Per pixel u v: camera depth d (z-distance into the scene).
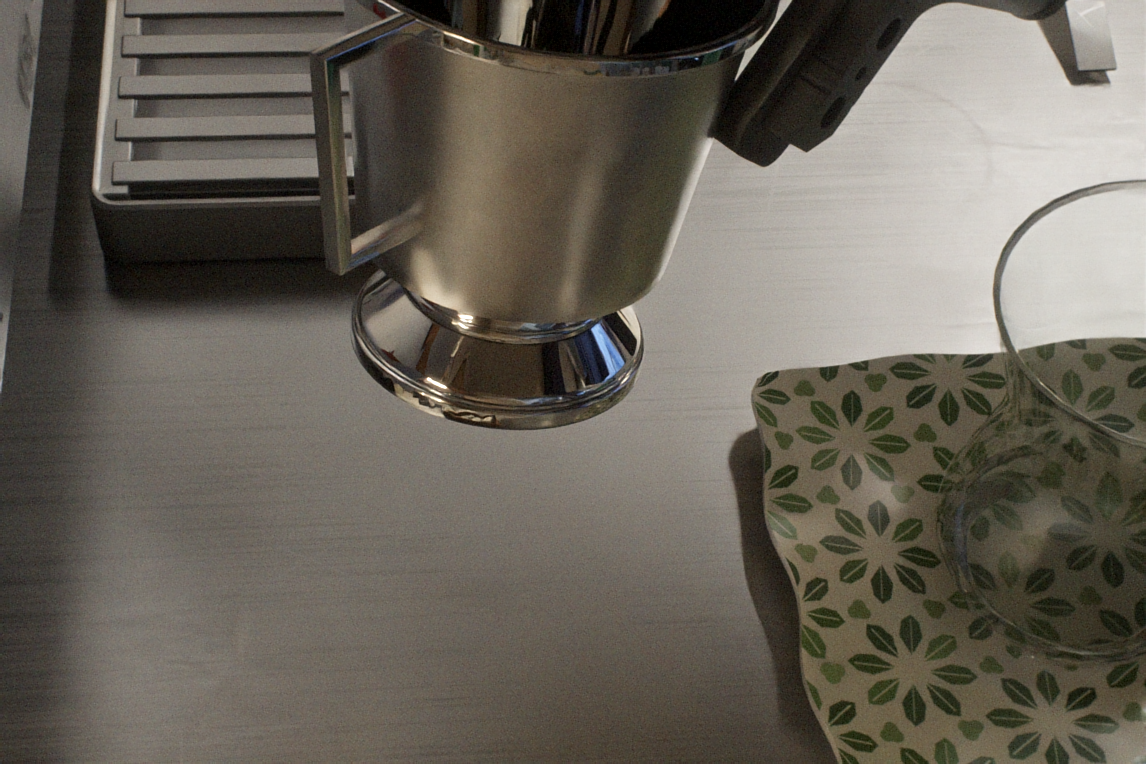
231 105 0.537
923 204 0.529
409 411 0.485
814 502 0.463
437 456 0.478
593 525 0.468
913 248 0.520
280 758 0.432
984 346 0.503
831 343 0.502
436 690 0.442
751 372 0.496
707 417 0.487
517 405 0.373
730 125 0.360
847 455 0.472
